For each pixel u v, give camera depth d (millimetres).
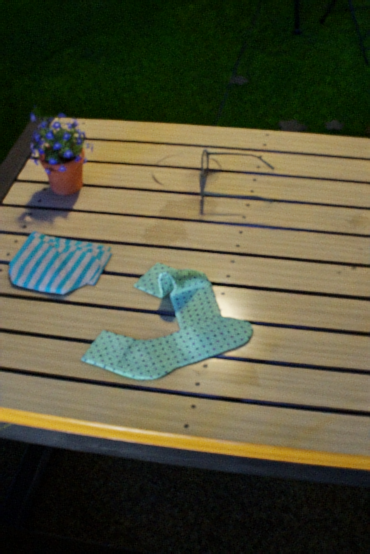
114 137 1915
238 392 1343
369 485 1280
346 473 1272
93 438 1342
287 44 3872
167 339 1432
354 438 1261
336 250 1585
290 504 2050
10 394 1364
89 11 4251
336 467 1267
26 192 1778
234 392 1344
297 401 1322
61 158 1735
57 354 1425
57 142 1659
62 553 1472
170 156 1845
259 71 3688
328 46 3838
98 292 1535
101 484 2126
